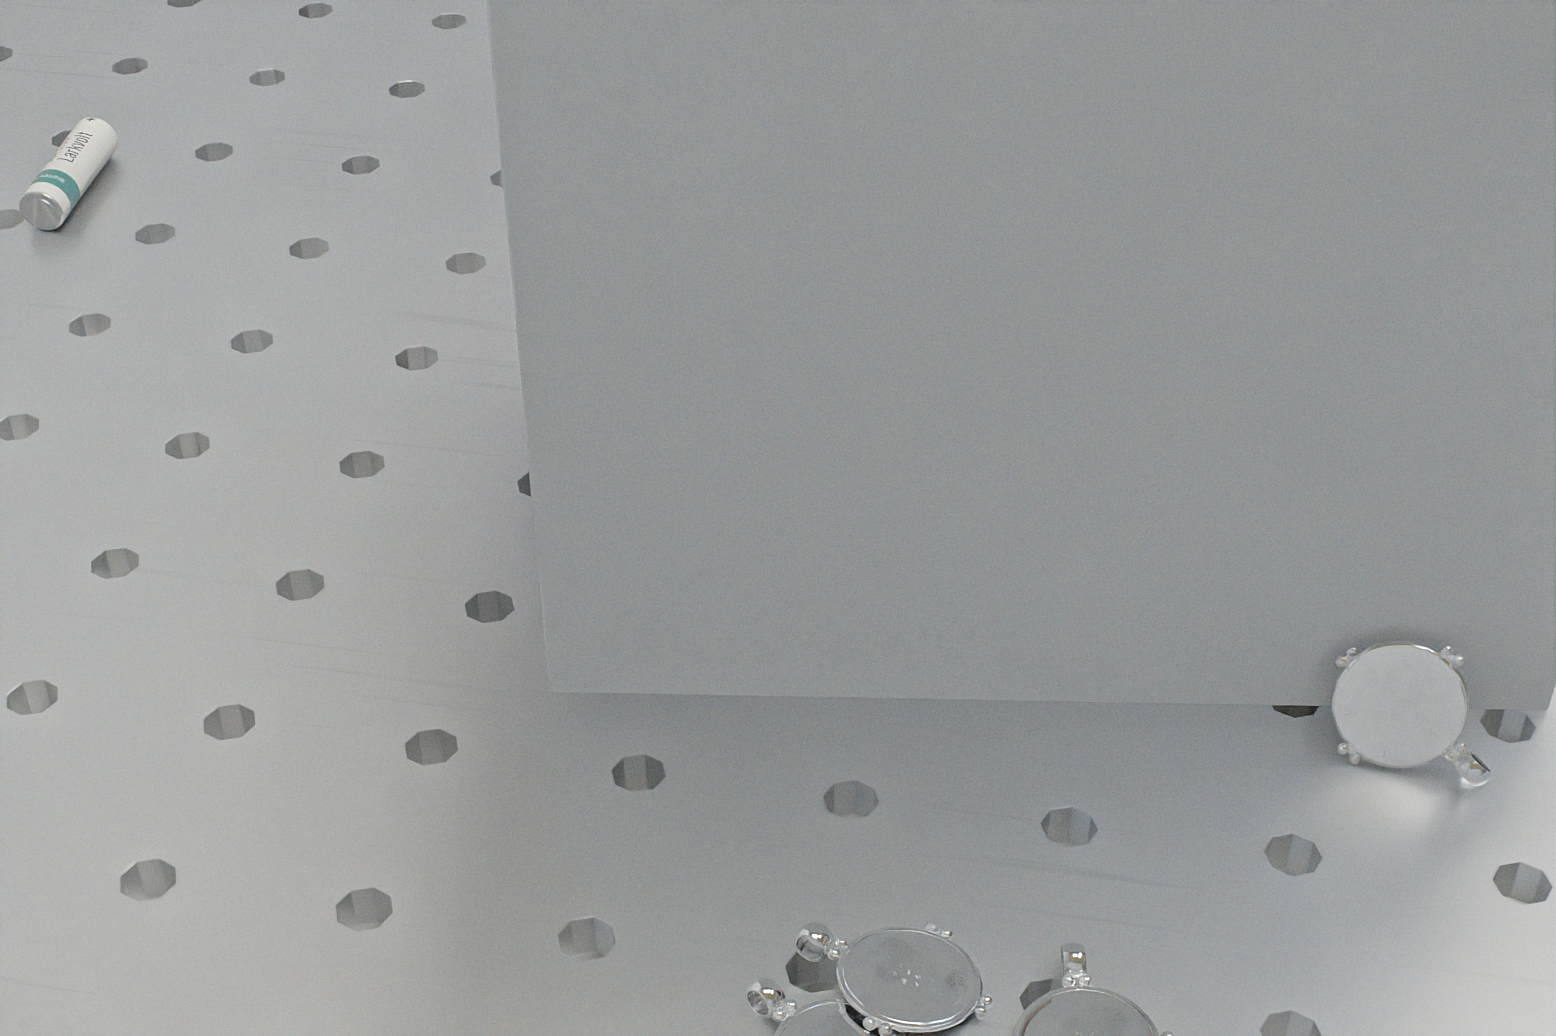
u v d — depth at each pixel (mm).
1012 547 525
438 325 680
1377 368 490
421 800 532
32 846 521
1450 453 504
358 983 491
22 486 622
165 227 726
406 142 763
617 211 470
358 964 495
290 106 782
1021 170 461
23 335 677
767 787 535
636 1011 485
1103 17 438
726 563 531
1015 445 506
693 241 474
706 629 545
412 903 508
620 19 442
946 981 485
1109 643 544
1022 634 543
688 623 544
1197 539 522
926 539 524
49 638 575
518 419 645
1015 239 471
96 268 705
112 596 587
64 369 664
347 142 763
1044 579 531
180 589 589
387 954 497
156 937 501
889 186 464
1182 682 551
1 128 771
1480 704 553
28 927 503
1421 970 492
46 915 506
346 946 498
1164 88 448
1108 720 551
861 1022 478
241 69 802
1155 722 551
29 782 537
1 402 652
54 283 699
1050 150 457
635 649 550
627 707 555
